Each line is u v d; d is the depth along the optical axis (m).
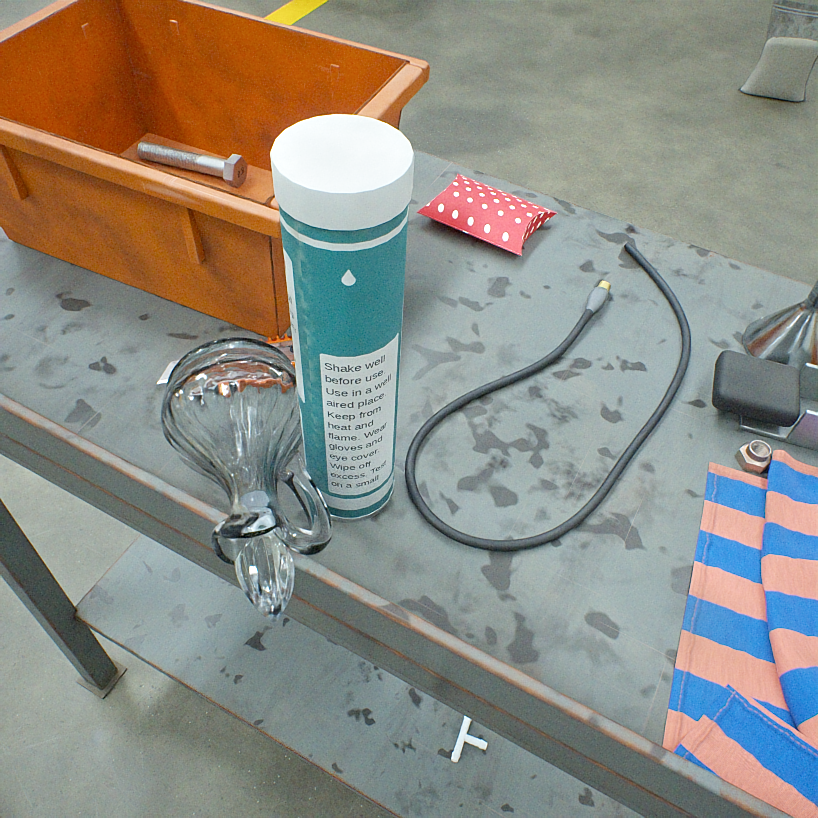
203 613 0.975
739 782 0.369
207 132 0.679
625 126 2.203
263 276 0.495
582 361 0.553
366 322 0.332
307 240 0.299
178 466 0.478
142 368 0.529
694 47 2.548
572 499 0.476
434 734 0.894
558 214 0.666
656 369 0.551
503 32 2.552
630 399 0.532
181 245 0.508
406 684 0.930
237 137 0.669
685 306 0.597
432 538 0.454
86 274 0.587
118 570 1.008
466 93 2.281
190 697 1.117
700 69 2.450
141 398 0.511
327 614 0.422
